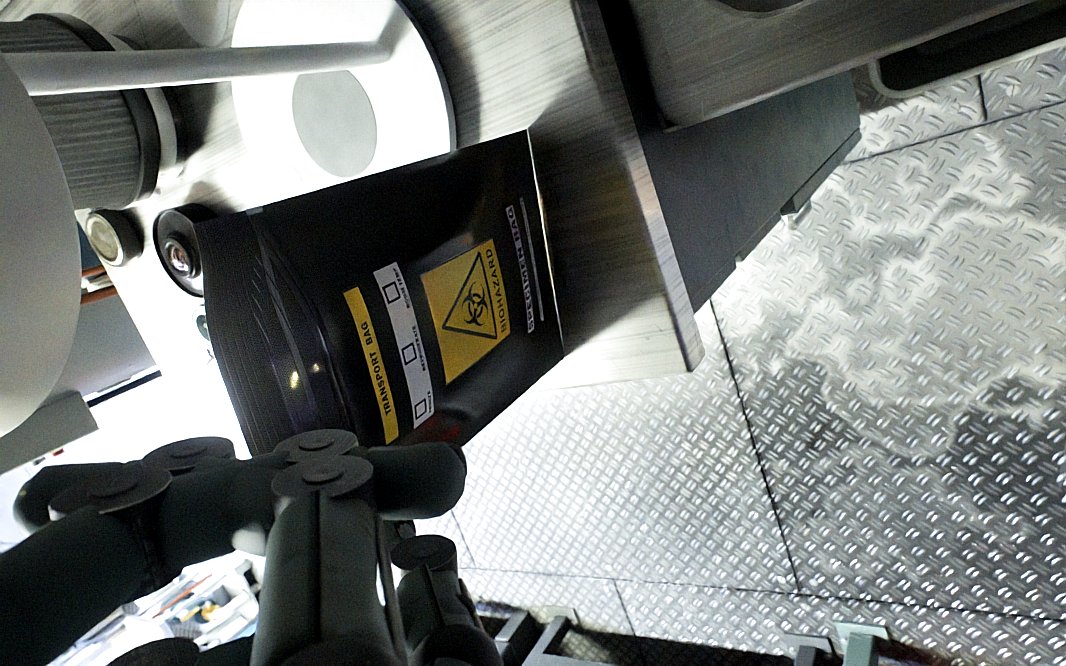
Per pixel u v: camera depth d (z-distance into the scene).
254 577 2.891
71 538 0.107
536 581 1.988
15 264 0.237
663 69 0.399
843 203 1.181
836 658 1.564
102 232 0.651
